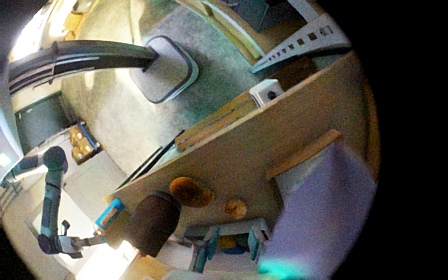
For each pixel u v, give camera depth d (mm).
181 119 1148
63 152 305
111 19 756
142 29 791
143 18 716
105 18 749
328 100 92
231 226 297
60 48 165
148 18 709
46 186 211
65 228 198
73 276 481
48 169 242
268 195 223
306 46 84
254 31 268
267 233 226
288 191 190
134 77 817
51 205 198
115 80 1186
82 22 634
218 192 270
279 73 502
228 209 235
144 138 1437
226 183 249
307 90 109
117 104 1345
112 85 1235
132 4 613
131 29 810
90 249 971
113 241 472
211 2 244
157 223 257
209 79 882
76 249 160
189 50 807
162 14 662
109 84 1243
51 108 1597
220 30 549
